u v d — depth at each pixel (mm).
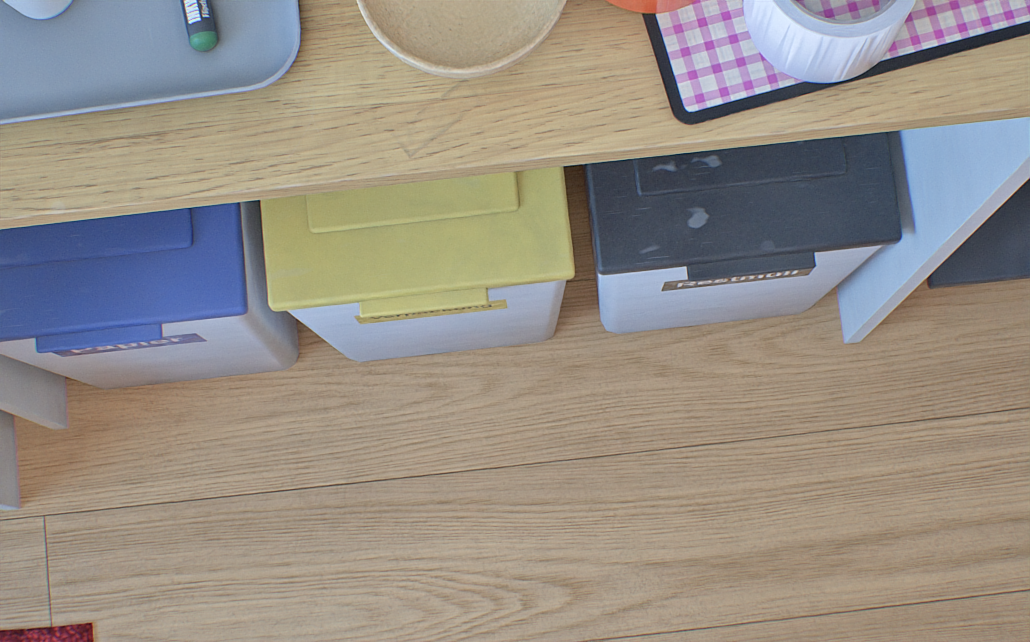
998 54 1086
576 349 2020
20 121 1091
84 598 1981
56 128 1090
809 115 1081
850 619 1959
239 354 1852
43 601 1981
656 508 1986
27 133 1090
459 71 1003
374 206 1583
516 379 2015
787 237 1577
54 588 1983
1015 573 1964
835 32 997
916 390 2003
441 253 1581
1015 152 1239
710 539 1978
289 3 1081
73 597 1981
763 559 1973
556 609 1968
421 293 1582
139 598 1980
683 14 1090
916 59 1082
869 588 1965
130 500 2000
